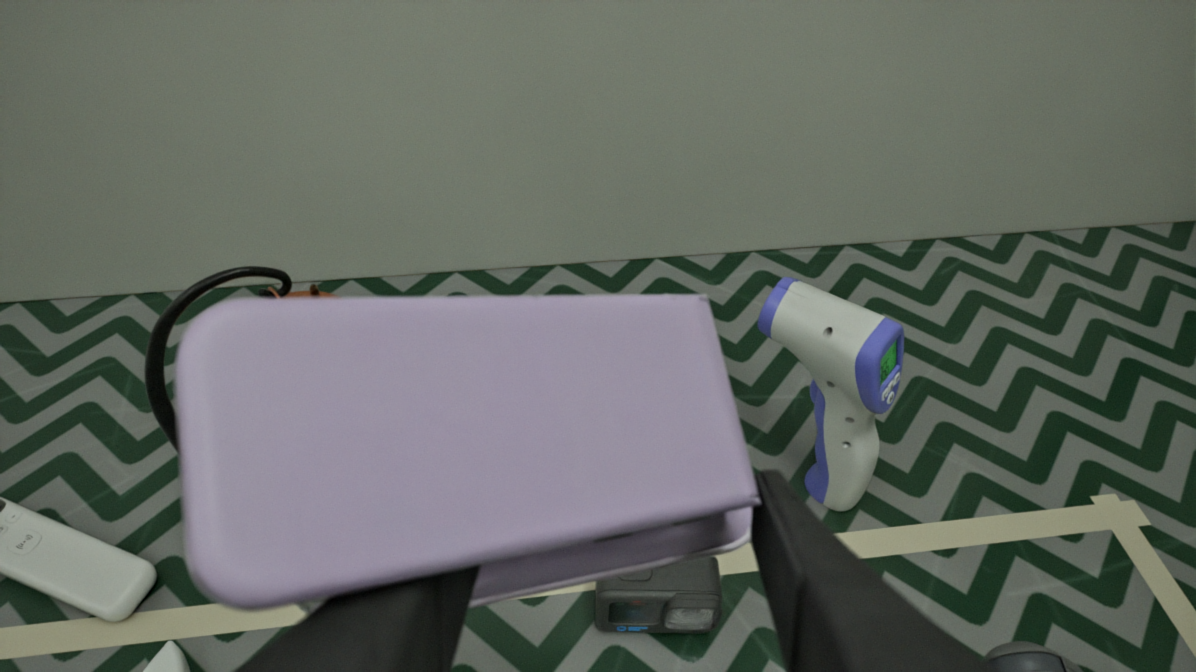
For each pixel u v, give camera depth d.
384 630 0.087
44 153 0.547
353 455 0.092
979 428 0.575
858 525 0.517
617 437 0.112
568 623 0.466
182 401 0.086
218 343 0.089
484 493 0.099
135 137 0.548
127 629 0.456
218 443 0.085
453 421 0.100
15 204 0.574
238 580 0.082
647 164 0.623
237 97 0.536
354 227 0.630
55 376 0.587
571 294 0.664
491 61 0.541
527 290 0.666
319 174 0.590
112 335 0.618
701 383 0.124
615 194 0.641
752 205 0.669
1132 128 0.662
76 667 0.441
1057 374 0.615
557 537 0.103
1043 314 0.662
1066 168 0.686
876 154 0.646
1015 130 0.647
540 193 0.630
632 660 0.452
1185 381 0.613
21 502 0.513
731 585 0.485
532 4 0.516
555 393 0.109
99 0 0.478
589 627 0.464
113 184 0.573
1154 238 0.738
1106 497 0.536
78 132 0.539
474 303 0.108
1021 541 0.512
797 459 0.552
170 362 0.600
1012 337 0.642
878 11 0.552
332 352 0.095
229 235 0.620
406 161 0.591
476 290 0.664
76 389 0.579
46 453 0.539
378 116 0.561
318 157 0.579
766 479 0.129
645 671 0.448
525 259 0.680
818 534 0.109
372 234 0.638
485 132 0.582
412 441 0.096
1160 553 0.508
